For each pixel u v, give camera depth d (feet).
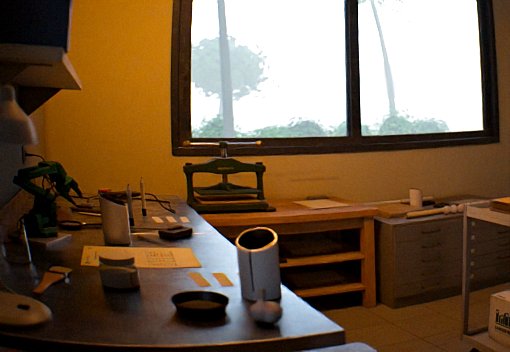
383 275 9.772
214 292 2.952
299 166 11.405
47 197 4.103
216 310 2.679
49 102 9.287
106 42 10.029
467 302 6.706
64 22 3.211
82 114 9.568
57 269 3.027
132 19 10.344
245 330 2.484
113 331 2.182
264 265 3.095
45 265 3.152
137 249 4.113
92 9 9.986
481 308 9.049
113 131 9.802
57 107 9.349
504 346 6.084
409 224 9.796
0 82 3.161
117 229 4.250
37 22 3.121
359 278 10.626
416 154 12.696
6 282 2.526
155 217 5.710
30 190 3.997
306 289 9.329
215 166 9.507
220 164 9.556
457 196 12.857
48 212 4.141
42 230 3.918
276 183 11.113
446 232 10.035
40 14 3.138
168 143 10.267
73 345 1.888
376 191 12.087
